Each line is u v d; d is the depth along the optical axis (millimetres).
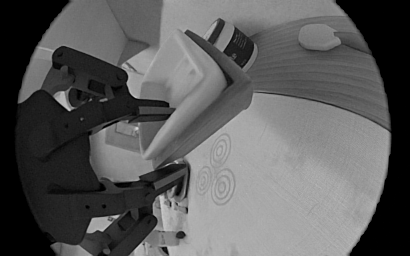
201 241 178
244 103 66
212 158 235
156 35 338
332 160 57
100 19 124
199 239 186
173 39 99
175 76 115
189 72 97
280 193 97
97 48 208
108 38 232
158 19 226
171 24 252
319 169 67
